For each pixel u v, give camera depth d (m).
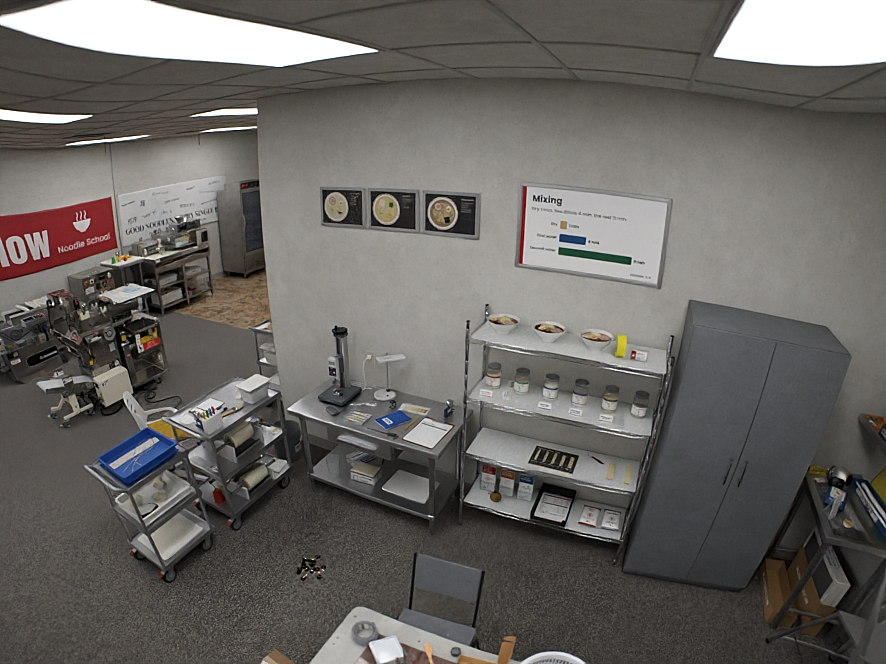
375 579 2.928
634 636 2.435
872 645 1.631
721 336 2.143
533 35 1.439
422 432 3.159
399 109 2.876
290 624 2.518
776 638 2.163
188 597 2.575
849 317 2.180
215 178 8.782
